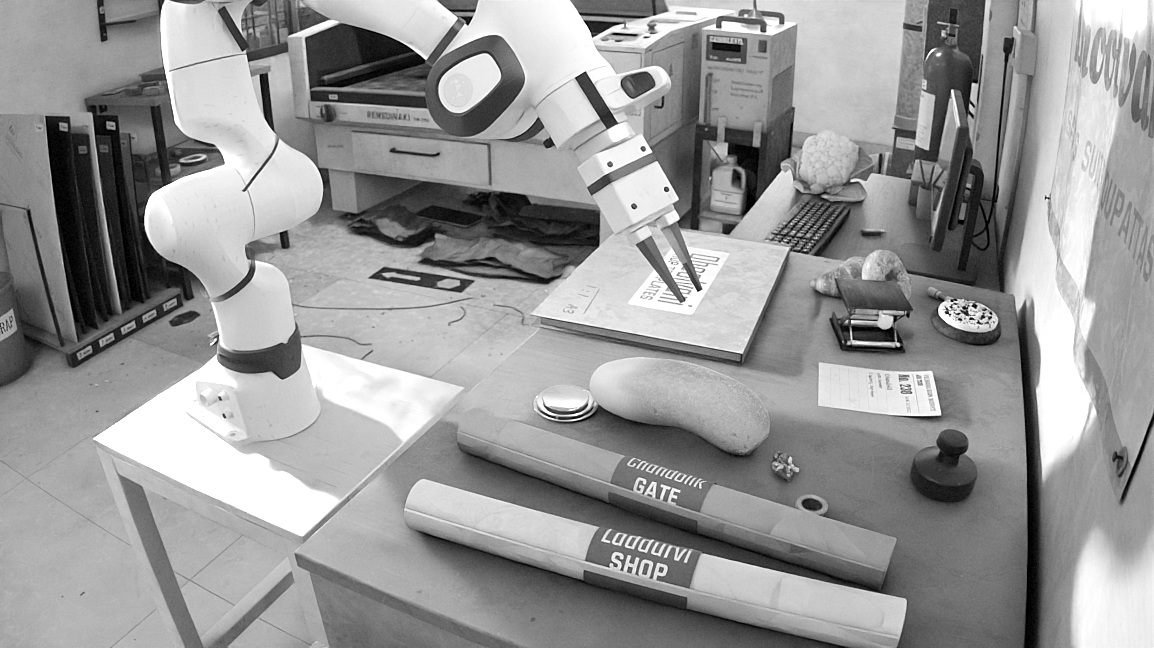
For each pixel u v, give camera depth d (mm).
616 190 781
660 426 908
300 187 1065
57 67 2899
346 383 1289
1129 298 547
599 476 770
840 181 1929
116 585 1800
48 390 2612
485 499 727
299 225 4016
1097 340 631
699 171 3474
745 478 821
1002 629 611
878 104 4900
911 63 3457
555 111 777
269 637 1691
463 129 808
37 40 2769
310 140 4454
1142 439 464
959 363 1016
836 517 760
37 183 2568
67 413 2483
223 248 1005
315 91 3668
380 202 4295
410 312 3121
